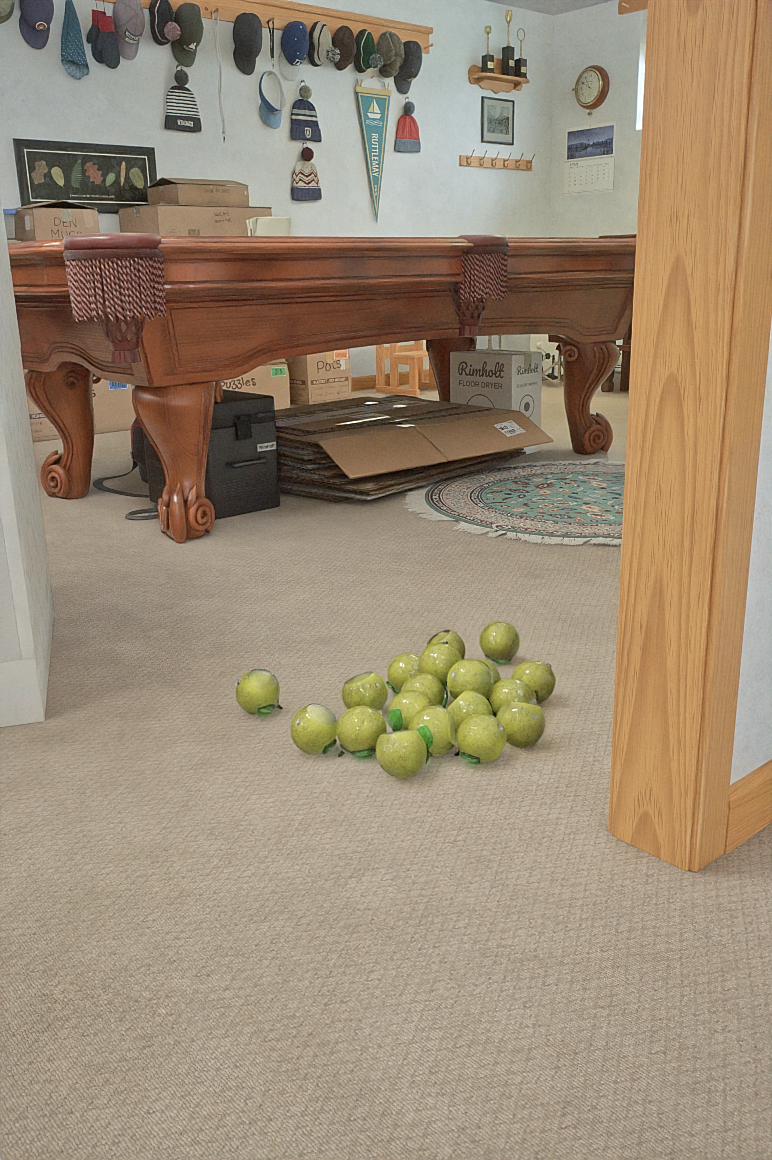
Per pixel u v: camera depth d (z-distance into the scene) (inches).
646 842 49.73
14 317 78.85
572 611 84.98
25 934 44.80
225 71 205.16
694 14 38.80
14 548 62.60
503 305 131.33
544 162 271.78
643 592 46.58
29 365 124.48
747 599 46.61
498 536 109.23
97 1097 35.80
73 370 125.85
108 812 54.83
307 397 218.13
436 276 112.71
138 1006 40.22
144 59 193.60
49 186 186.43
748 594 46.57
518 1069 36.61
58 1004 40.43
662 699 47.08
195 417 105.32
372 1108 35.06
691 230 40.84
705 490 42.94
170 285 92.71
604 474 139.10
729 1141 33.41
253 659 76.07
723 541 43.11
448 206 252.51
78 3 183.37
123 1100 35.65
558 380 240.55
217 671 73.94
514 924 44.69
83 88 187.17
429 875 48.45
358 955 42.91
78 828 53.31
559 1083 35.94
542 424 185.94
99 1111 35.20
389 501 126.97
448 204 252.36
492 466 147.76
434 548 105.13
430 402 157.16
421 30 233.11
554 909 45.67
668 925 44.38
